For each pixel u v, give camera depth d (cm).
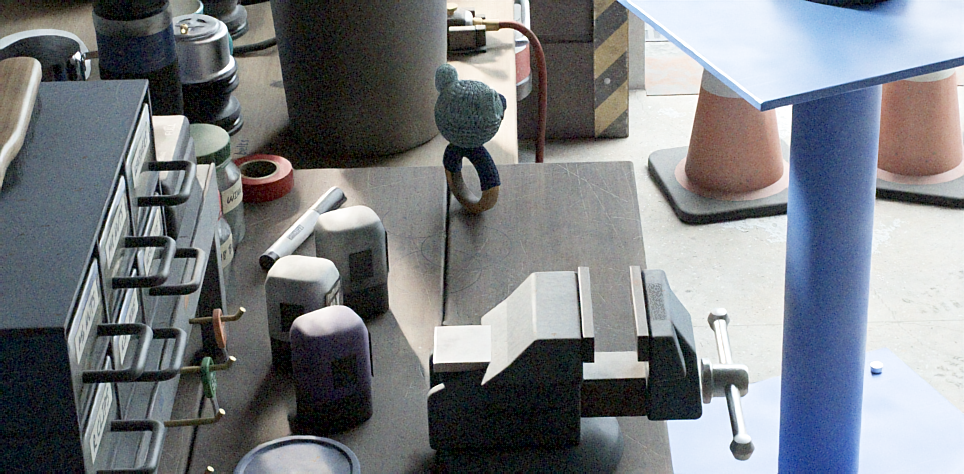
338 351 159.2
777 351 329.1
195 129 187.3
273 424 163.8
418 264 184.7
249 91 236.2
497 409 153.9
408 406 165.2
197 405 166.8
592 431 157.4
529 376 150.7
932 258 352.3
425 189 196.9
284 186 196.6
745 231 362.6
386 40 212.4
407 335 174.4
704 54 235.8
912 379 318.3
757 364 326.1
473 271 183.2
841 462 281.7
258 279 183.5
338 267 173.7
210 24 222.9
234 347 173.9
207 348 172.9
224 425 164.0
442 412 154.2
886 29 239.6
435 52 218.7
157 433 129.7
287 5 212.6
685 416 154.6
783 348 278.2
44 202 131.3
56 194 132.2
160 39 208.0
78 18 256.3
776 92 226.5
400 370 169.8
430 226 190.6
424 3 213.5
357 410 162.5
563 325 150.9
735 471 299.4
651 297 153.8
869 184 262.9
